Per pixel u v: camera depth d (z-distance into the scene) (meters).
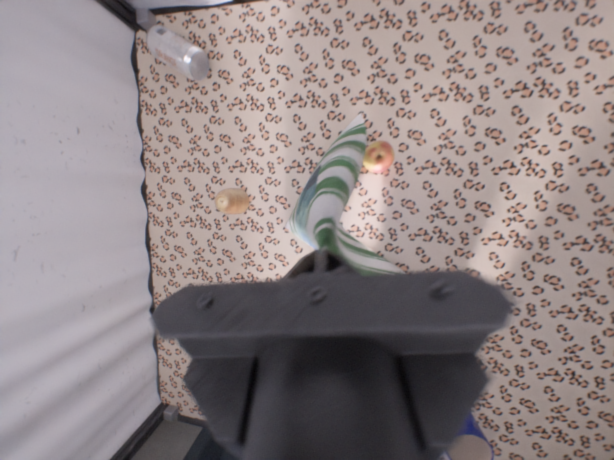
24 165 0.381
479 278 0.072
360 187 0.504
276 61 0.501
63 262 0.451
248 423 0.078
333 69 0.481
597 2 0.388
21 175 0.382
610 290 0.441
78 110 0.457
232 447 0.079
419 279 0.075
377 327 0.063
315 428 0.060
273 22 0.491
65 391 0.455
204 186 0.576
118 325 0.568
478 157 0.453
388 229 0.505
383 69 0.463
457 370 0.080
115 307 0.561
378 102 0.473
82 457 0.500
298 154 0.520
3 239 0.361
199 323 0.072
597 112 0.408
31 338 0.410
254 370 0.094
